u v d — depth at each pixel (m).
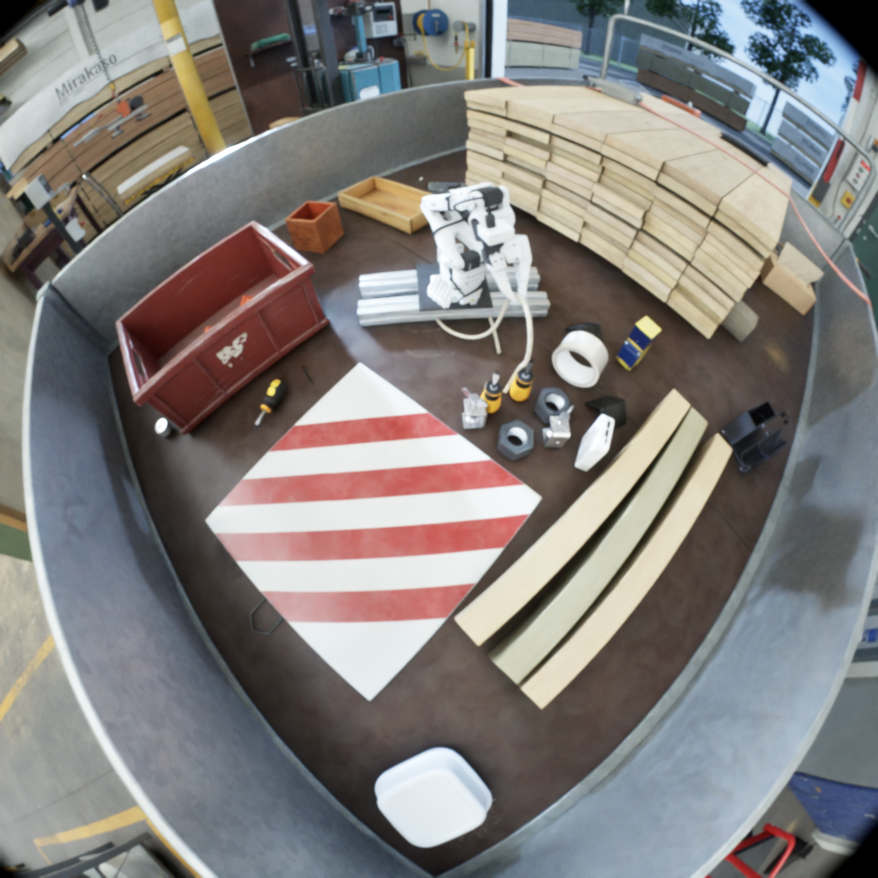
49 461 0.350
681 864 0.114
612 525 0.477
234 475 0.598
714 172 0.423
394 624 0.490
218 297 0.732
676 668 0.423
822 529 0.335
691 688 0.390
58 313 0.553
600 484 0.487
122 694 0.240
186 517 0.570
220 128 2.673
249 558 0.535
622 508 0.499
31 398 0.355
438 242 0.538
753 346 0.666
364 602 0.504
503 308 0.557
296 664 0.471
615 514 0.511
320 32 1.232
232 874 0.136
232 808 0.228
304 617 0.497
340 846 0.280
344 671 0.463
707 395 0.614
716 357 0.653
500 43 1.989
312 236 0.779
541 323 0.695
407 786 0.338
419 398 0.637
